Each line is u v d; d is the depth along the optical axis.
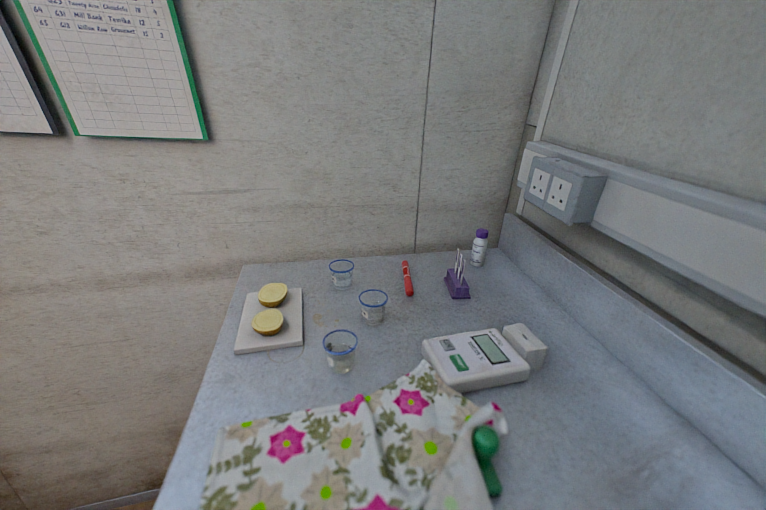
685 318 0.544
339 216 0.921
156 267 0.909
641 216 0.552
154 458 1.213
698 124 0.515
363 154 0.856
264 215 0.888
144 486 1.263
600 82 0.664
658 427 0.513
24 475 1.147
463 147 0.889
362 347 0.624
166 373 1.065
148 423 1.141
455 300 0.753
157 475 1.251
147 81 0.711
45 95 0.722
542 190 0.693
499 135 0.891
